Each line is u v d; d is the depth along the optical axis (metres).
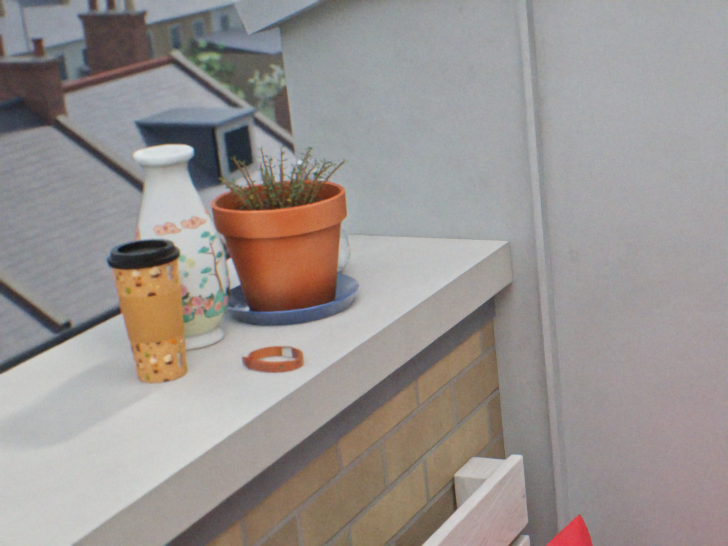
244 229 1.945
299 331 1.962
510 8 2.213
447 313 2.136
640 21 2.156
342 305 2.022
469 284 2.201
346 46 2.318
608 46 2.183
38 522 1.448
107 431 1.664
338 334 1.942
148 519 1.507
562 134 2.250
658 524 2.410
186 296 1.874
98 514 1.458
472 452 2.338
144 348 1.786
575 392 2.382
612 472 2.406
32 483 1.538
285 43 2.350
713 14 2.119
